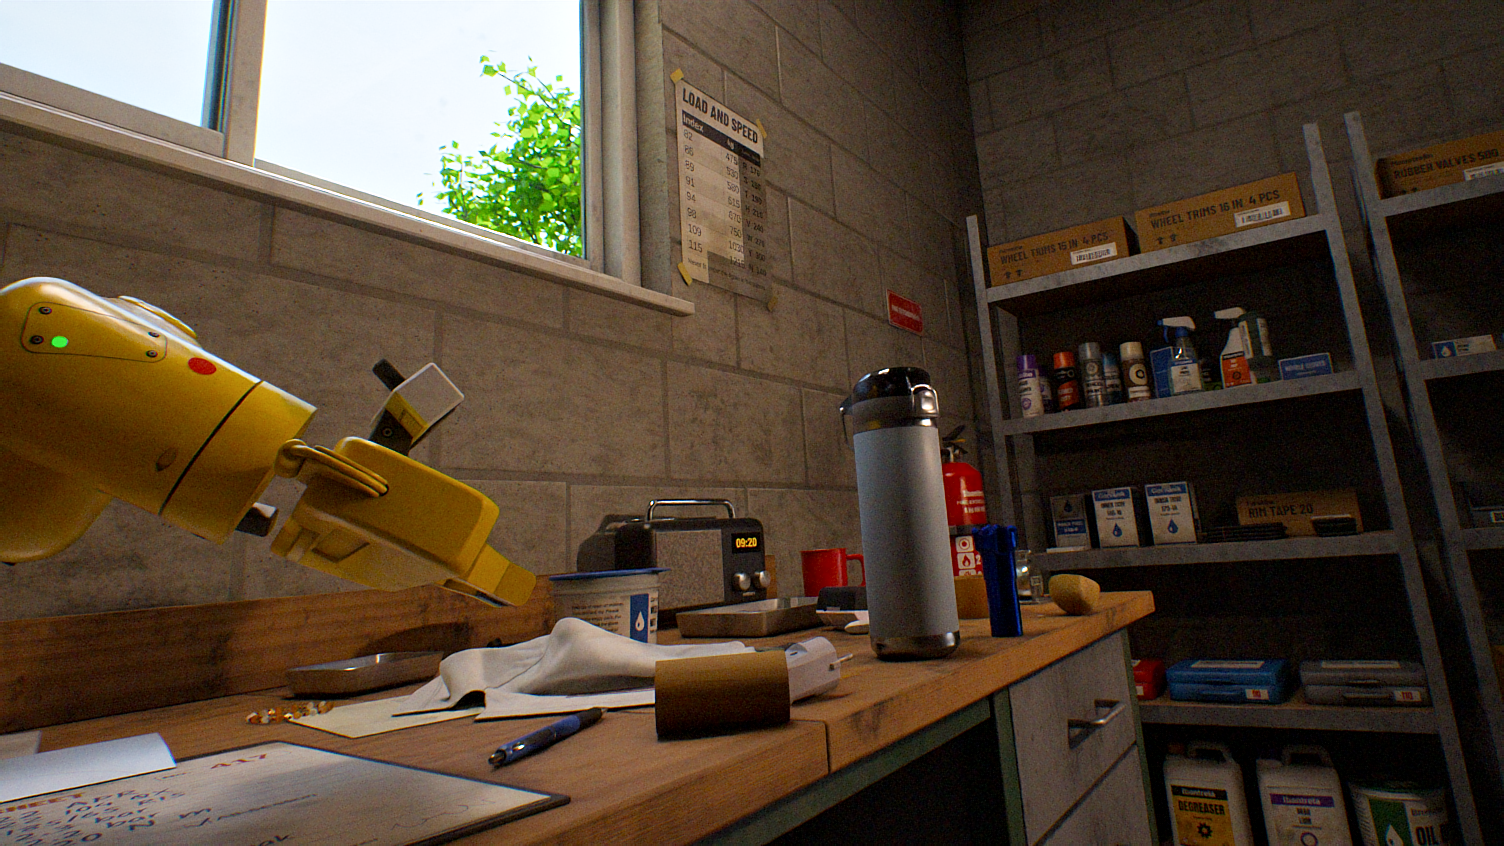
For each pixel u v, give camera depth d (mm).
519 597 455
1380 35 2637
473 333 1204
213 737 619
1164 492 2446
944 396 2590
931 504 774
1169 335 2823
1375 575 2427
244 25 1094
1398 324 2137
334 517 359
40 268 807
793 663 580
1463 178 2198
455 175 9153
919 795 867
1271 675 2196
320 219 1046
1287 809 2185
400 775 439
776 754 470
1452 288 2441
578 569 1284
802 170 2102
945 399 2592
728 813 429
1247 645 2566
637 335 1489
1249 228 2357
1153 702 2315
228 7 1115
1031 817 854
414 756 503
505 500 1196
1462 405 2385
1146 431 2814
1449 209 2266
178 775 479
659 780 408
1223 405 2319
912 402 786
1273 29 2804
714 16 1892
